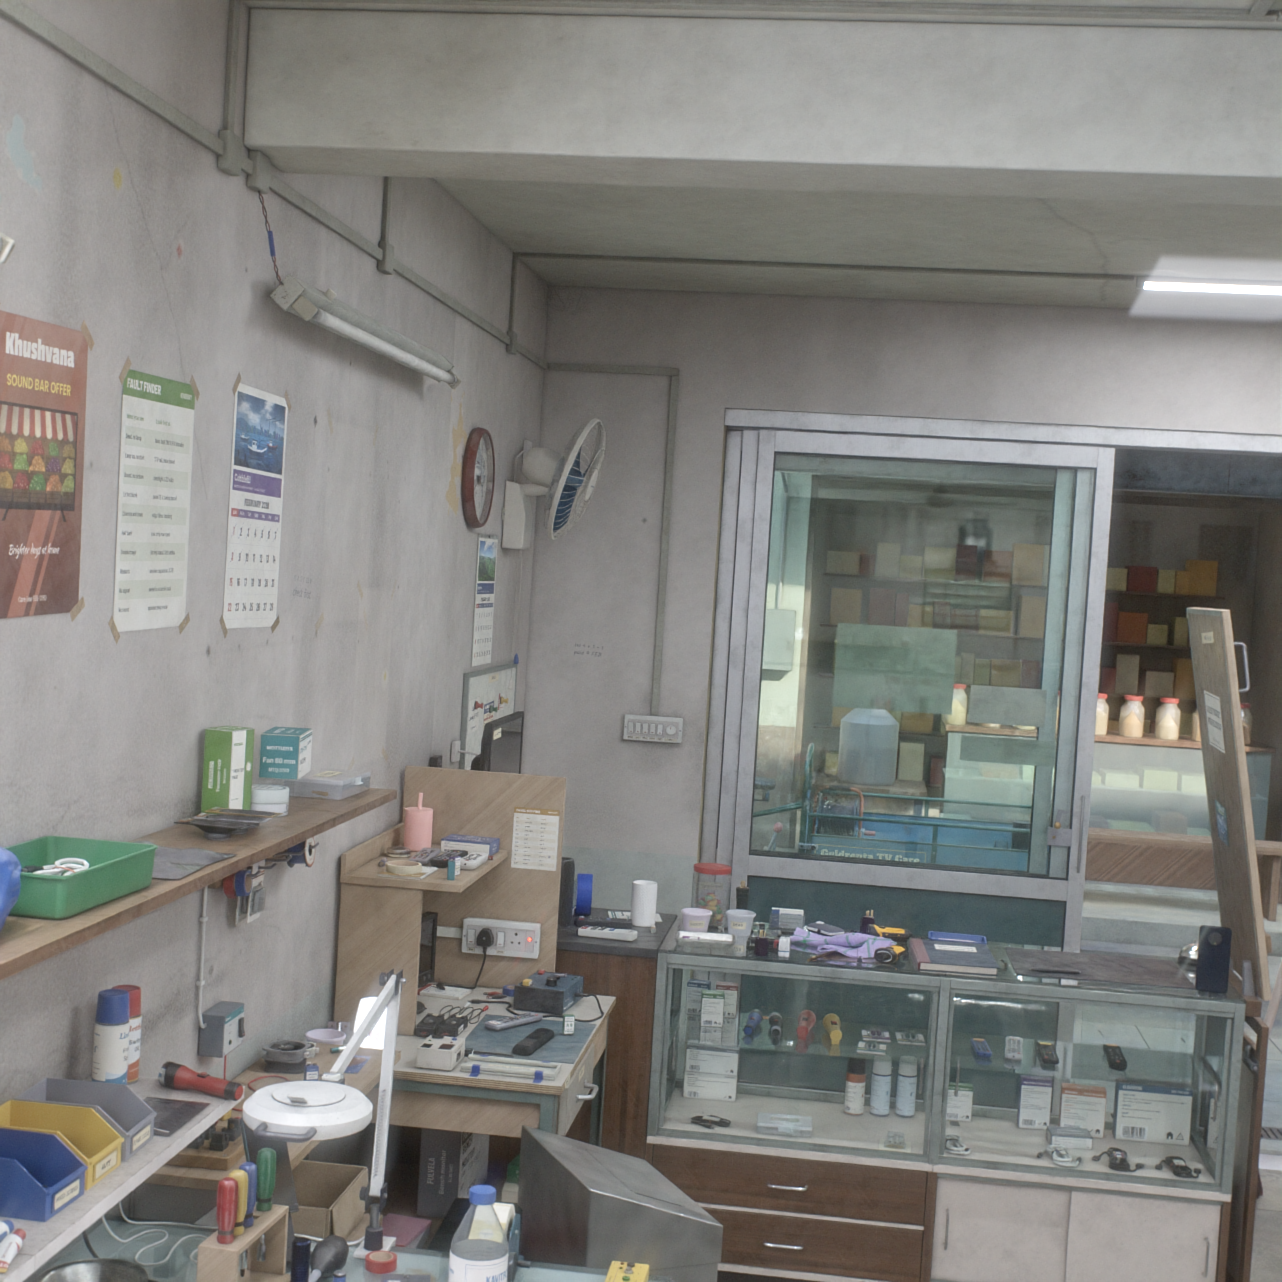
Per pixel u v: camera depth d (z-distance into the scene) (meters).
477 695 5.480
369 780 4.377
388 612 4.450
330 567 3.947
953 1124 4.747
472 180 4.608
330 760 4.041
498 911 4.647
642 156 3.155
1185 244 4.878
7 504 2.453
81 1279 2.597
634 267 5.791
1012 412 6.084
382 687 4.440
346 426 3.997
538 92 3.173
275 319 3.486
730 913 4.963
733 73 3.128
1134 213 4.524
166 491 3.001
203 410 3.145
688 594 6.247
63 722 2.673
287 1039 3.860
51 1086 2.574
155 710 3.019
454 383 4.580
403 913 4.131
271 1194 2.690
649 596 6.264
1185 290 5.600
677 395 6.217
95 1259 2.617
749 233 5.097
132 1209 3.048
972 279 5.634
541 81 3.172
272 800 3.285
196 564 3.160
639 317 6.237
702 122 3.137
